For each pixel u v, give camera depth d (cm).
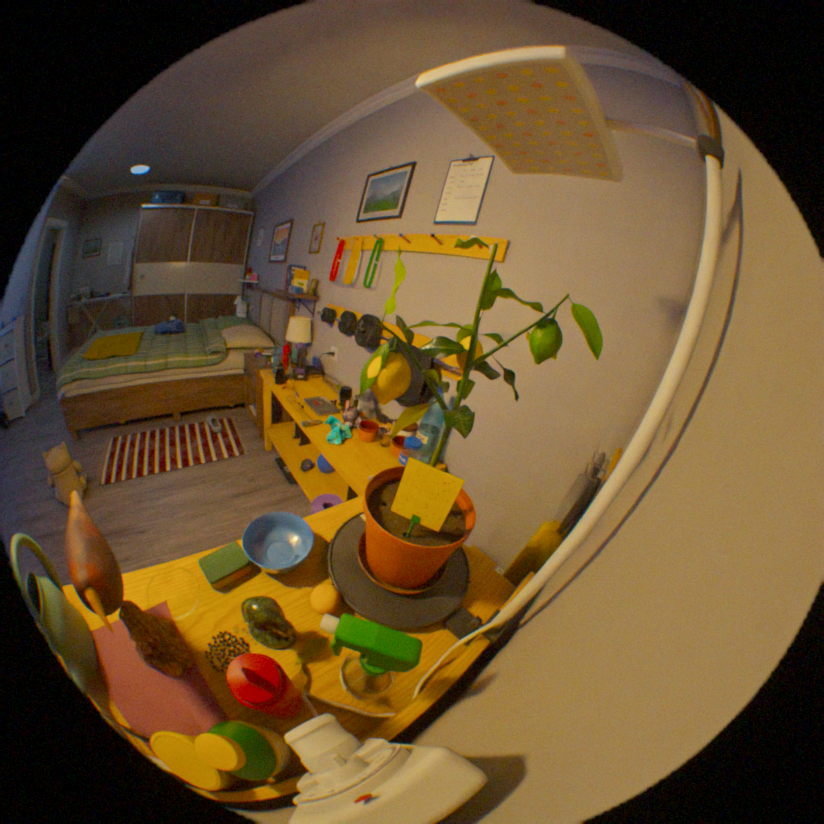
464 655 28.8
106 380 118.7
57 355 147.3
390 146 106.6
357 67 65.7
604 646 9.3
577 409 76.3
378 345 137.6
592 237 61.6
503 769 5.3
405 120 95.4
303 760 6.0
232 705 17.4
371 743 7.6
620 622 9.8
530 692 11.8
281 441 167.0
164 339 181.1
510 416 93.2
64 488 65.4
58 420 106.7
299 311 203.2
